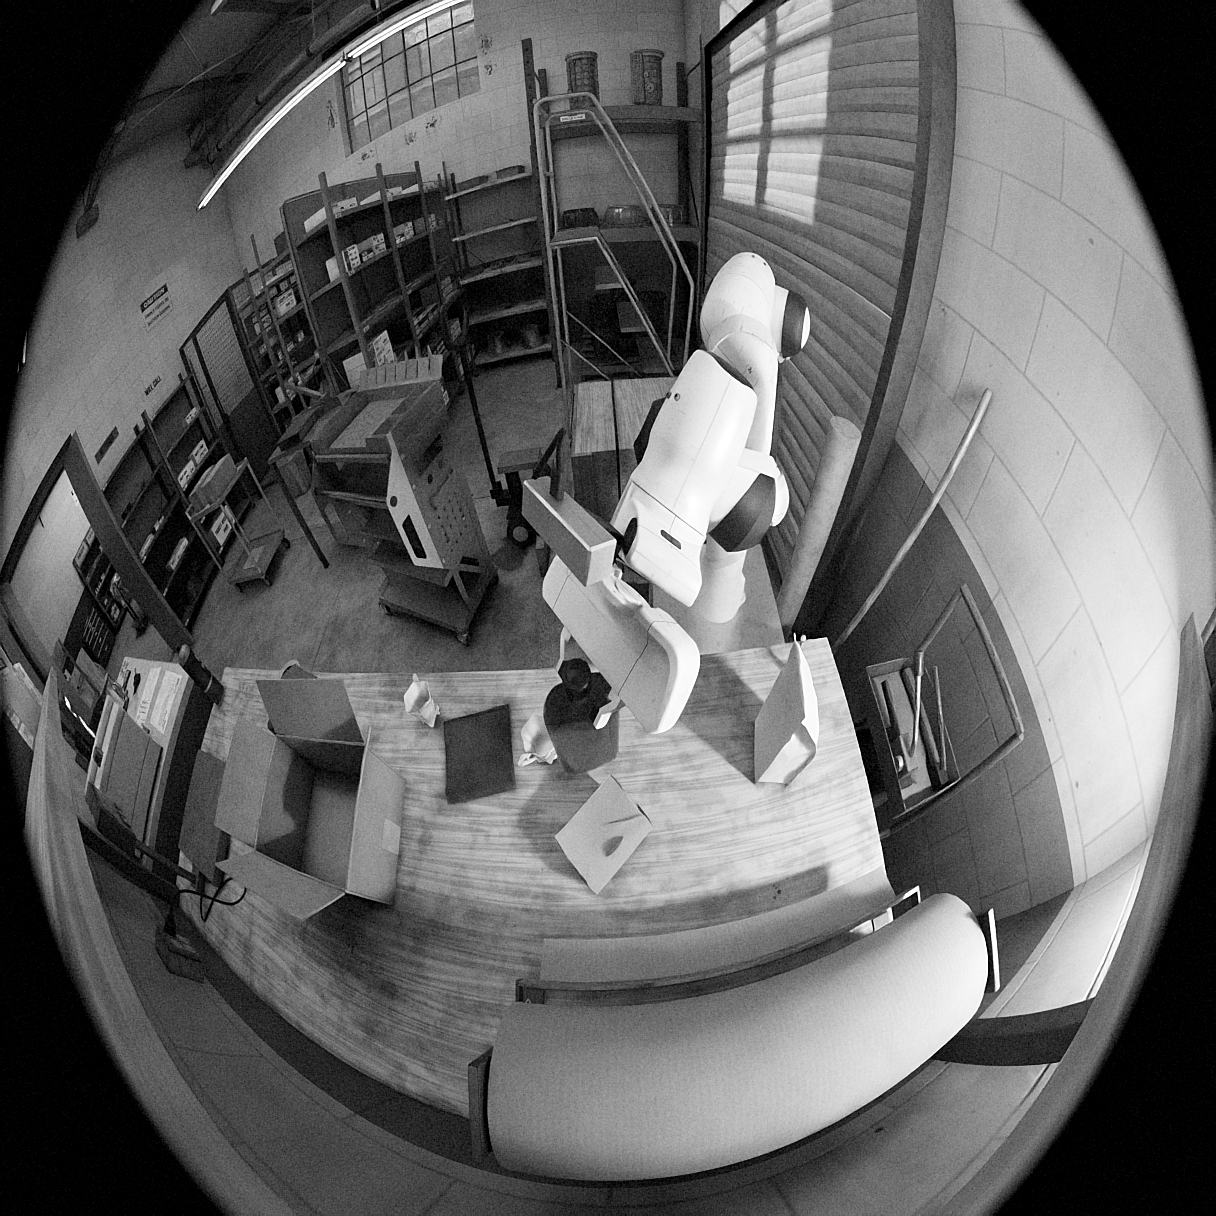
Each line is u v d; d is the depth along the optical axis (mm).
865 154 648
